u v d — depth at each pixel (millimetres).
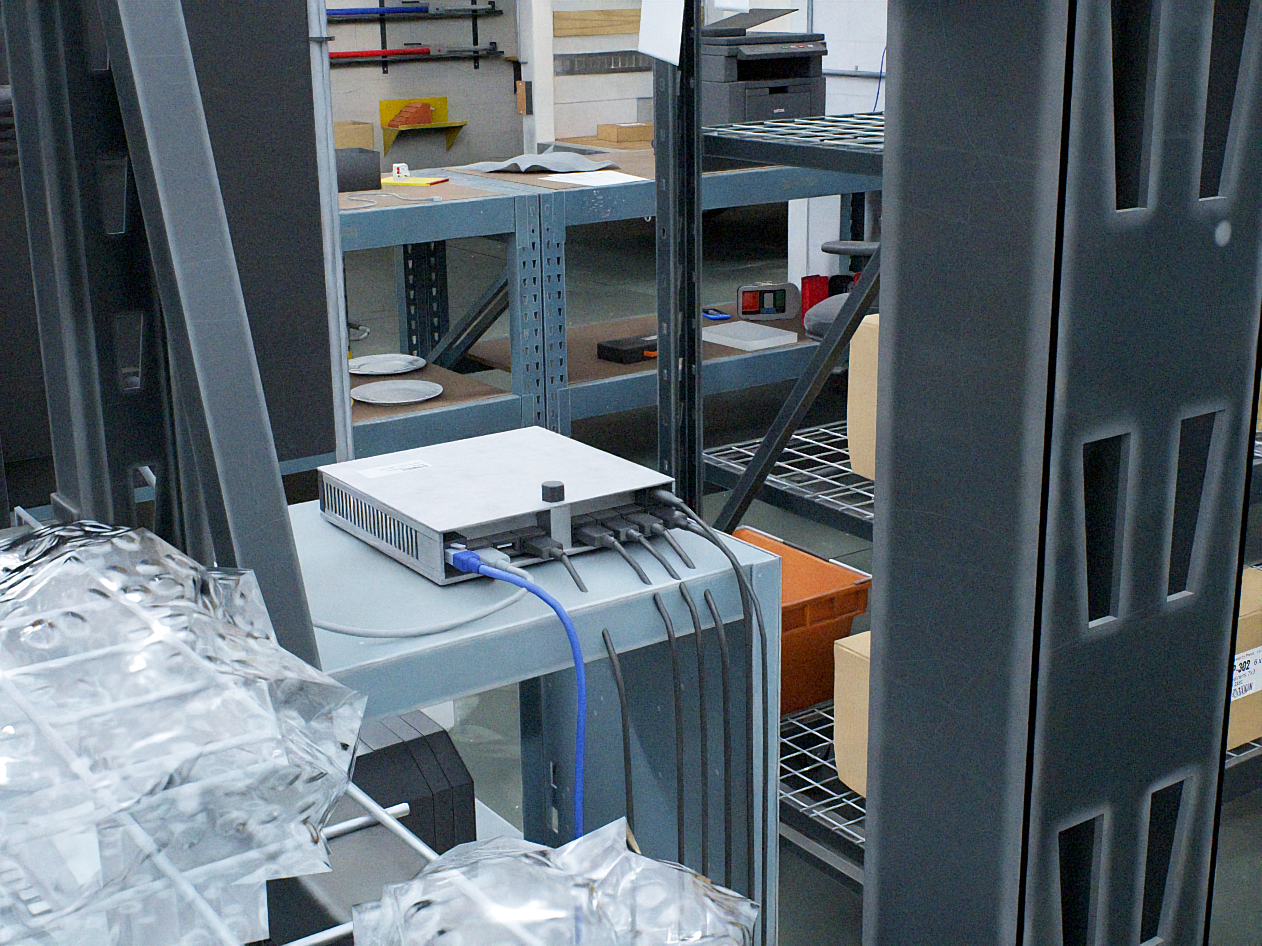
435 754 1253
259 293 1056
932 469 318
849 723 2786
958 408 310
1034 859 320
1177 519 346
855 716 2769
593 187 5017
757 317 6017
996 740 317
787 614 3138
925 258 310
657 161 2664
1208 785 347
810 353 5646
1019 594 305
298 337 1078
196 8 994
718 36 5405
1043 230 286
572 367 5382
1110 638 318
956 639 321
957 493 314
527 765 1440
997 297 297
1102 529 362
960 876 332
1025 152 286
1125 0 334
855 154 2392
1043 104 281
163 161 689
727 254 9266
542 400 5080
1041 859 321
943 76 299
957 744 326
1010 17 284
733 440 5644
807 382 2483
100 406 787
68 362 774
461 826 1250
